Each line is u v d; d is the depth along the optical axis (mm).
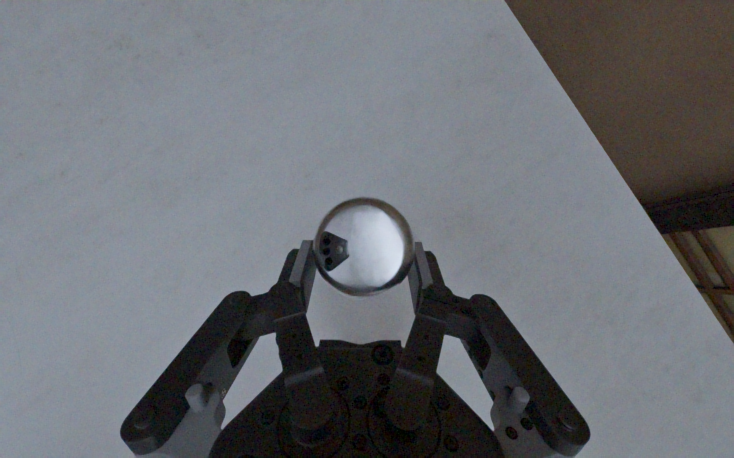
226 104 347
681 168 446
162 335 304
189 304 310
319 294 313
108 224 322
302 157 338
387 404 84
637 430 295
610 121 516
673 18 382
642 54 430
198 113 345
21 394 294
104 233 321
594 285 318
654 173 486
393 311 311
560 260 322
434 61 359
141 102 346
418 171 337
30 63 352
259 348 304
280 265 317
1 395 293
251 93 350
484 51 363
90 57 355
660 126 448
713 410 299
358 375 100
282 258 319
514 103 352
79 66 353
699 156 419
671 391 302
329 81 353
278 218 326
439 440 84
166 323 306
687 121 415
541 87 356
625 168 528
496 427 99
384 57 360
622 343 309
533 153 342
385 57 360
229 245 320
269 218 326
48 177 330
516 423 95
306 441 82
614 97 493
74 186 329
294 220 326
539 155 341
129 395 295
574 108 352
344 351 108
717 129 389
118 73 352
